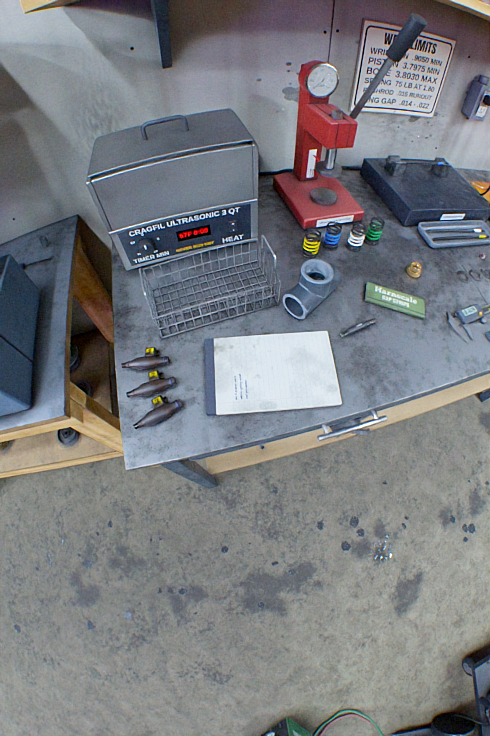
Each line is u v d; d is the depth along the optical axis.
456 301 0.538
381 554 1.113
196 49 0.424
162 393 0.489
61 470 1.324
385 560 1.101
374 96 0.555
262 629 1.021
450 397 1.149
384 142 0.686
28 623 1.014
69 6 0.281
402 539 1.130
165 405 0.461
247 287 0.566
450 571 1.042
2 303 0.443
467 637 0.895
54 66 0.374
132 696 0.889
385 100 0.565
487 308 0.525
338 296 0.550
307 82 0.432
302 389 0.472
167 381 0.479
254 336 0.513
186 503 1.252
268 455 1.106
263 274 0.577
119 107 0.499
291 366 0.488
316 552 1.142
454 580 1.022
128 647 0.992
